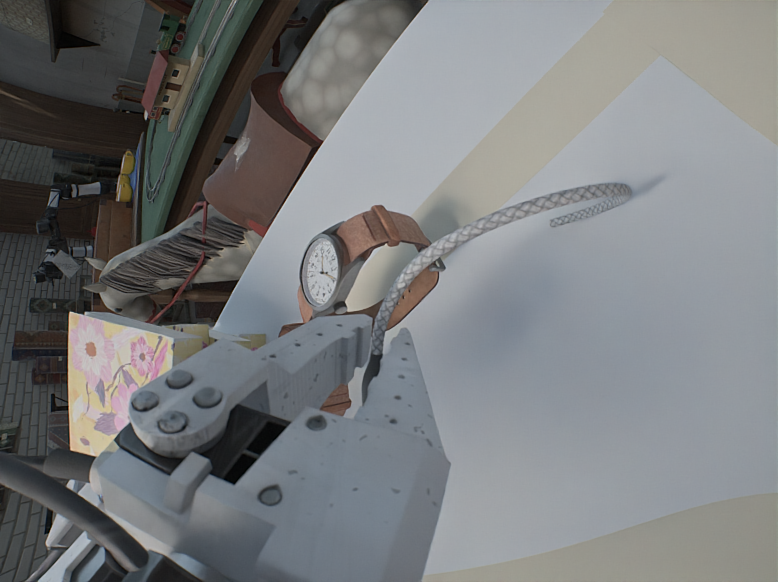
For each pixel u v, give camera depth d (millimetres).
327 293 193
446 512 216
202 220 704
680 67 131
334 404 268
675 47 132
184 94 952
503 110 203
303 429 78
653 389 141
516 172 197
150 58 2739
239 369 88
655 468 135
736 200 118
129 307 757
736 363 116
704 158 127
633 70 147
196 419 71
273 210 602
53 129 2426
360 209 291
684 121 132
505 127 202
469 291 216
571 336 172
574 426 166
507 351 197
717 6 122
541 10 182
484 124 212
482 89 213
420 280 241
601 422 157
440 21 239
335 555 53
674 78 134
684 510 123
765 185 111
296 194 364
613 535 143
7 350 2452
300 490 64
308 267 207
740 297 117
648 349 144
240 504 59
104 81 2701
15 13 1945
